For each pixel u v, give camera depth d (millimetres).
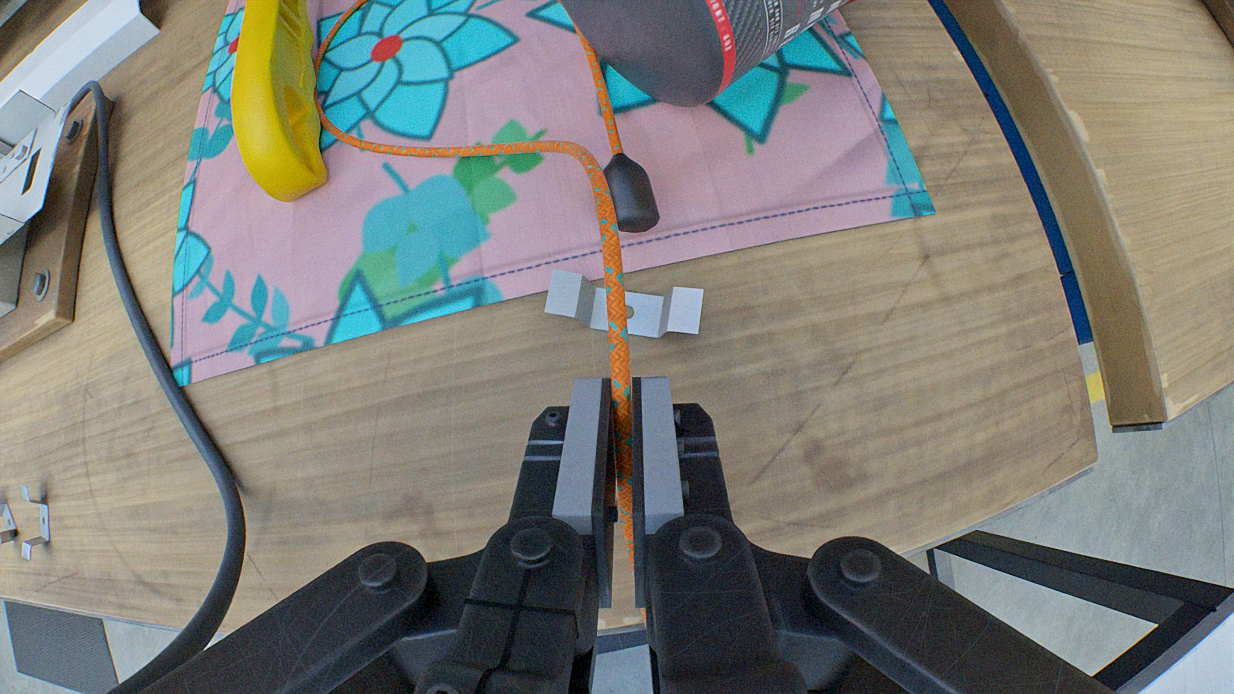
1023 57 173
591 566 65
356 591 53
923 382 145
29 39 268
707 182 160
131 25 199
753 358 150
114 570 153
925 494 138
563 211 162
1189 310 136
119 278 172
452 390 155
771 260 155
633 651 952
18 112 141
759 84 166
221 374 164
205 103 192
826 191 157
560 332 156
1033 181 225
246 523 153
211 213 177
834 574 53
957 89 162
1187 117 152
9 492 167
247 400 161
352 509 151
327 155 175
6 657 1019
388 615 50
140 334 164
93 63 205
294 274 167
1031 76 173
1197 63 158
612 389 93
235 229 174
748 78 167
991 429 140
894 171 157
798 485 143
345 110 179
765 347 151
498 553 59
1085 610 846
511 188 165
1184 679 176
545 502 74
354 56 185
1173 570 818
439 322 160
